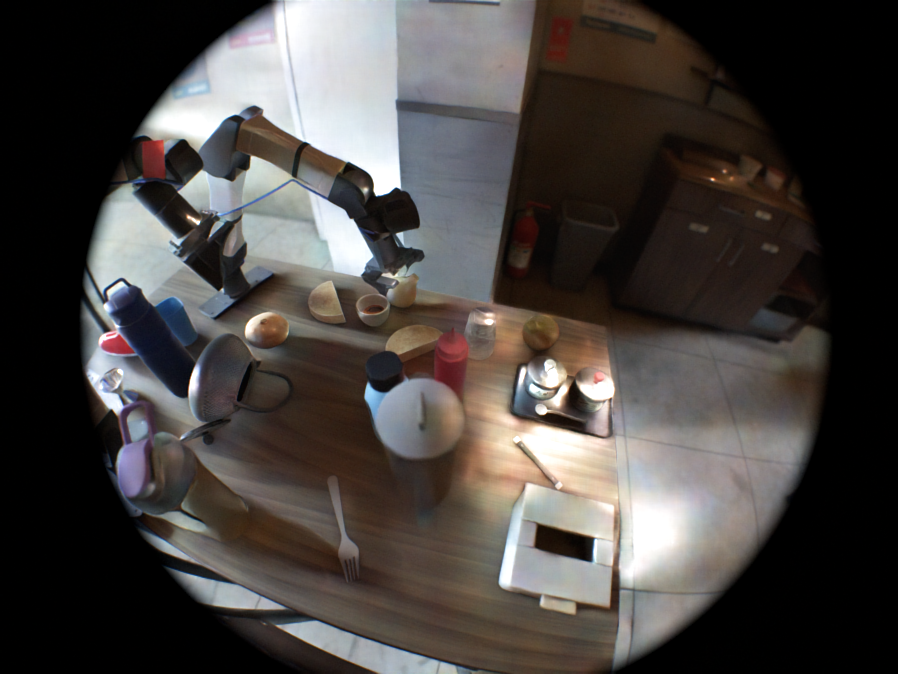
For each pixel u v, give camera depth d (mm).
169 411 571
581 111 1547
